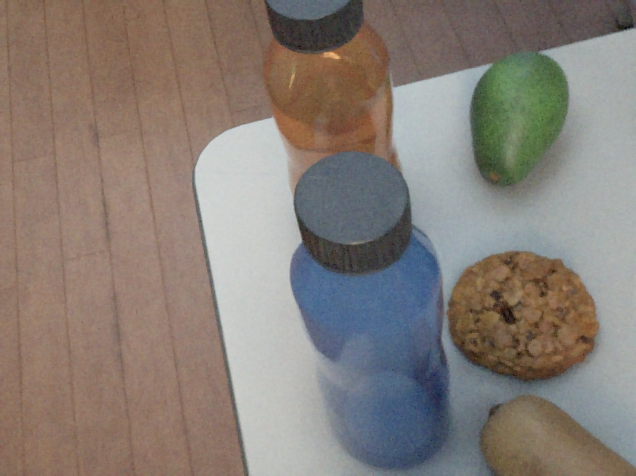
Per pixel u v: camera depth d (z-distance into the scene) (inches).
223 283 27.12
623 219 25.09
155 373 58.24
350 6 20.67
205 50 72.77
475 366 23.86
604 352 23.23
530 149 25.50
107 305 61.93
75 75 74.88
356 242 17.10
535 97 25.44
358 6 20.98
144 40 75.12
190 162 66.92
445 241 26.06
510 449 20.93
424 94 29.09
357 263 17.50
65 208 67.47
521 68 25.82
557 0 66.71
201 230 28.48
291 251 27.14
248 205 28.43
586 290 23.65
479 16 67.71
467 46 66.45
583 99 27.52
